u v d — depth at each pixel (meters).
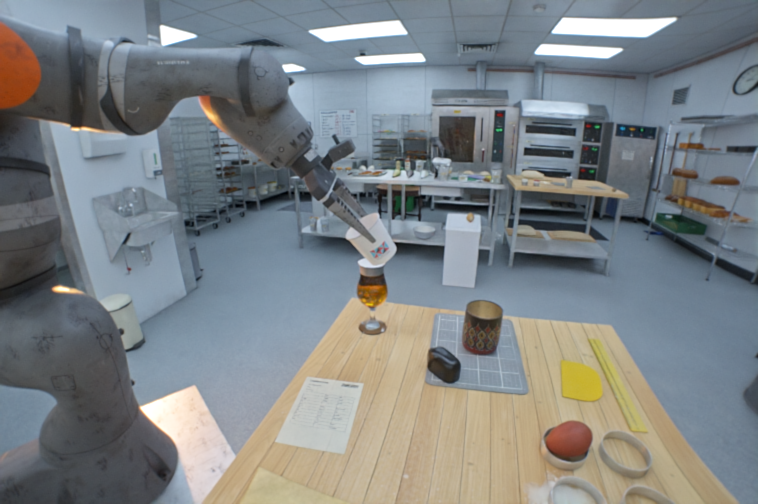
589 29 3.223
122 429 0.507
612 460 0.436
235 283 3.191
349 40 4.331
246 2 2.756
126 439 0.514
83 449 0.456
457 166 5.565
